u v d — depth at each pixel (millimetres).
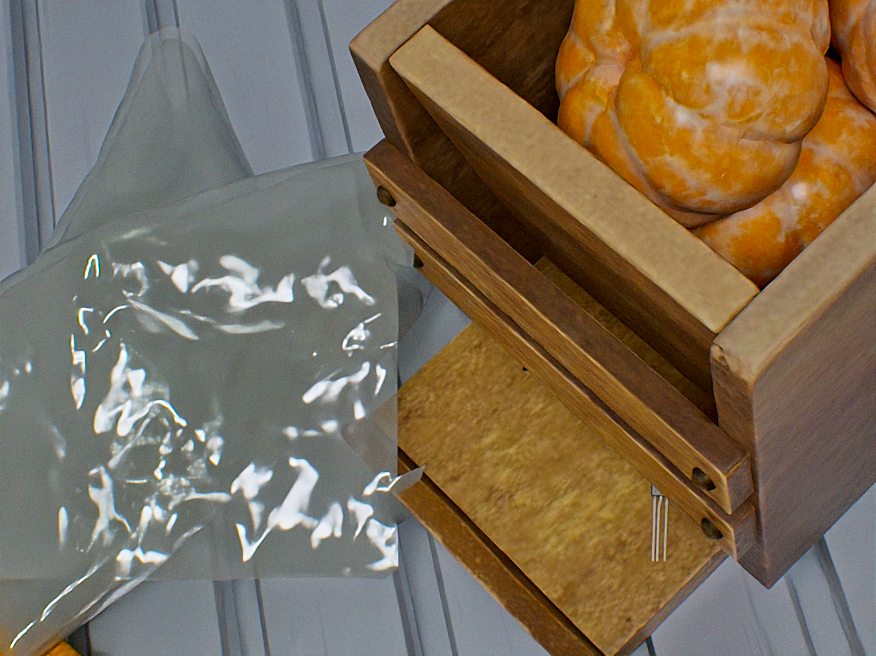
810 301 246
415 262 344
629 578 332
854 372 278
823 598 343
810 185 319
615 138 289
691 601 337
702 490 288
